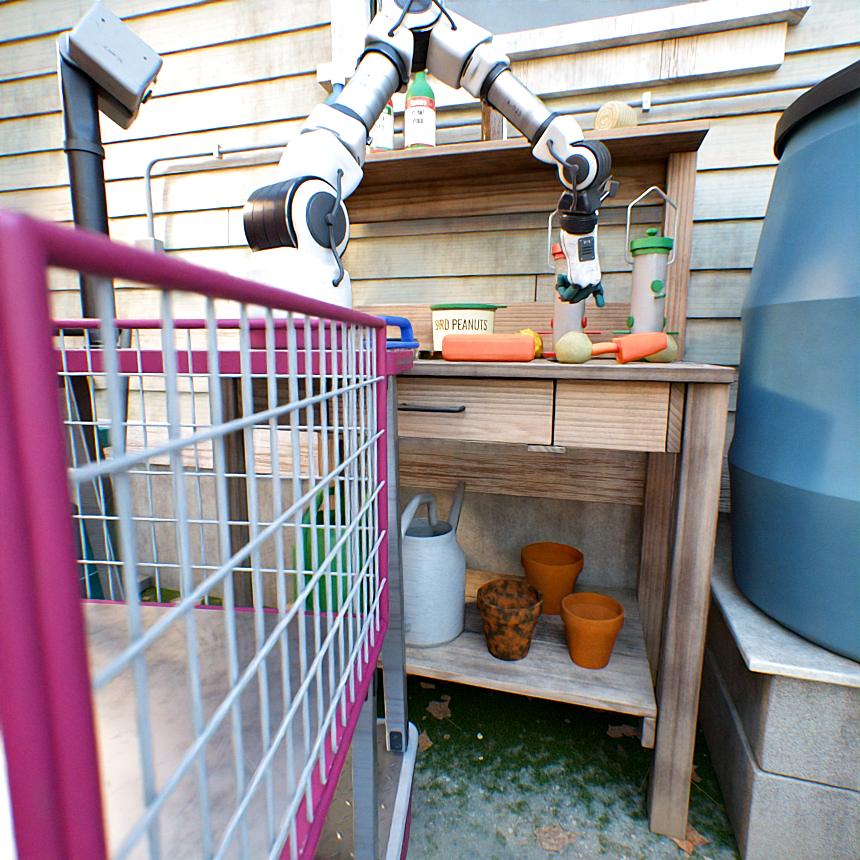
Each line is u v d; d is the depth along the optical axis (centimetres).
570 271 92.5
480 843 92.0
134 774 42.8
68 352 69.5
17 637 13.6
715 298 127.0
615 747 114.5
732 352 127.6
